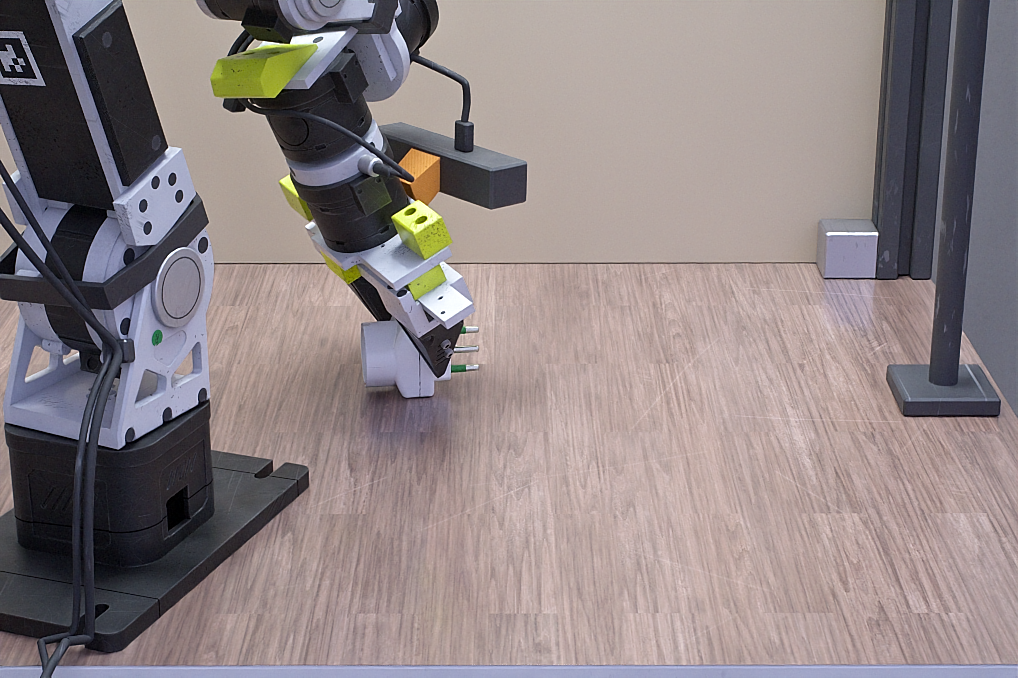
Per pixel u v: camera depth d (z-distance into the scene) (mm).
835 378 1277
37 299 980
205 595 1000
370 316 1387
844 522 1078
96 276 970
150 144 965
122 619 955
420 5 1188
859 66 1444
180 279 997
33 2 903
